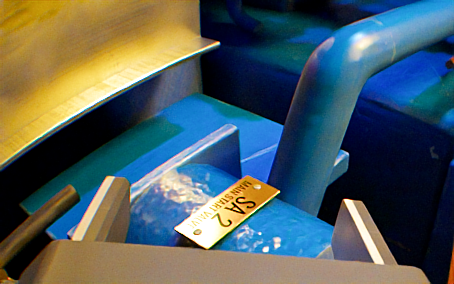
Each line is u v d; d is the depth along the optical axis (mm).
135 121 391
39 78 239
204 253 102
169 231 208
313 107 222
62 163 501
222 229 203
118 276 88
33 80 235
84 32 253
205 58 461
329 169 244
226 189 227
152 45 320
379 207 477
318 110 222
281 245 205
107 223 120
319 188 246
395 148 421
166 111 410
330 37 218
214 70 467
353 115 420
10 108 228
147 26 303
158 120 398
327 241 213
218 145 254
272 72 432
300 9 534
